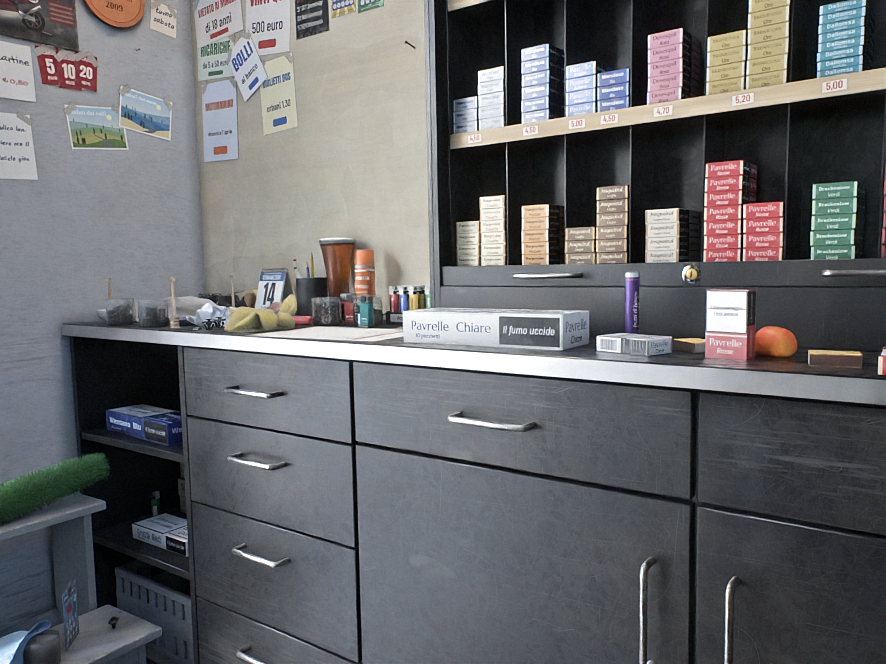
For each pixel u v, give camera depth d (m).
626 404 0.945
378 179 1.687
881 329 0.963
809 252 1.146
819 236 1.042
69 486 1.630
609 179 1.330
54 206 1.769
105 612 1.671
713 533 0.893
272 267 1.934
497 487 1.078
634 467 0.947
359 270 1.632
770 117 1.162
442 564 1.155
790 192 1.080
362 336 1.307
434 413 1.137
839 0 1.093
